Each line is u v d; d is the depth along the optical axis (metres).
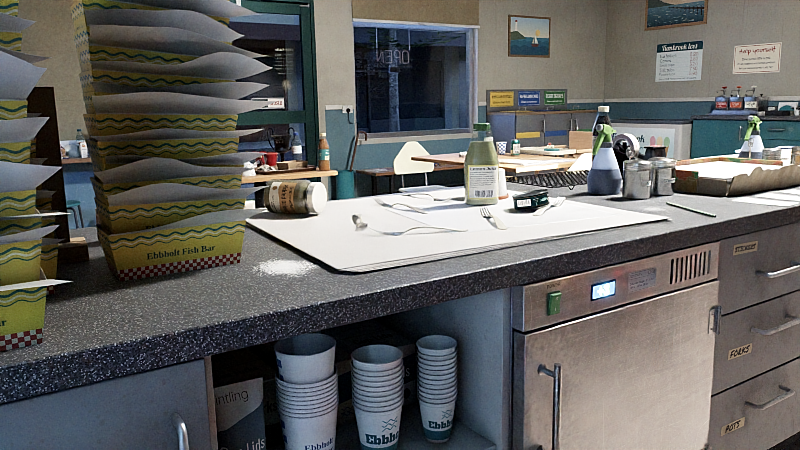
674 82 7.744
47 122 1.098
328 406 1.036
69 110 5.197
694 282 1.381
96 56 0.950
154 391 0.795
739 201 1.643
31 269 0.735
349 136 6.632
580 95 8.385
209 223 1.066
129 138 0.976
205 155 1.054
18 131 0.691
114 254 0.997
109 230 1.018
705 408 1.468
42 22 5.014
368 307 0.936
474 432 1.227
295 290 0.948
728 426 1.569
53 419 0.736
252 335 0.843
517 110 7.809
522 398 1.140
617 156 2.216
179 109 1.009
